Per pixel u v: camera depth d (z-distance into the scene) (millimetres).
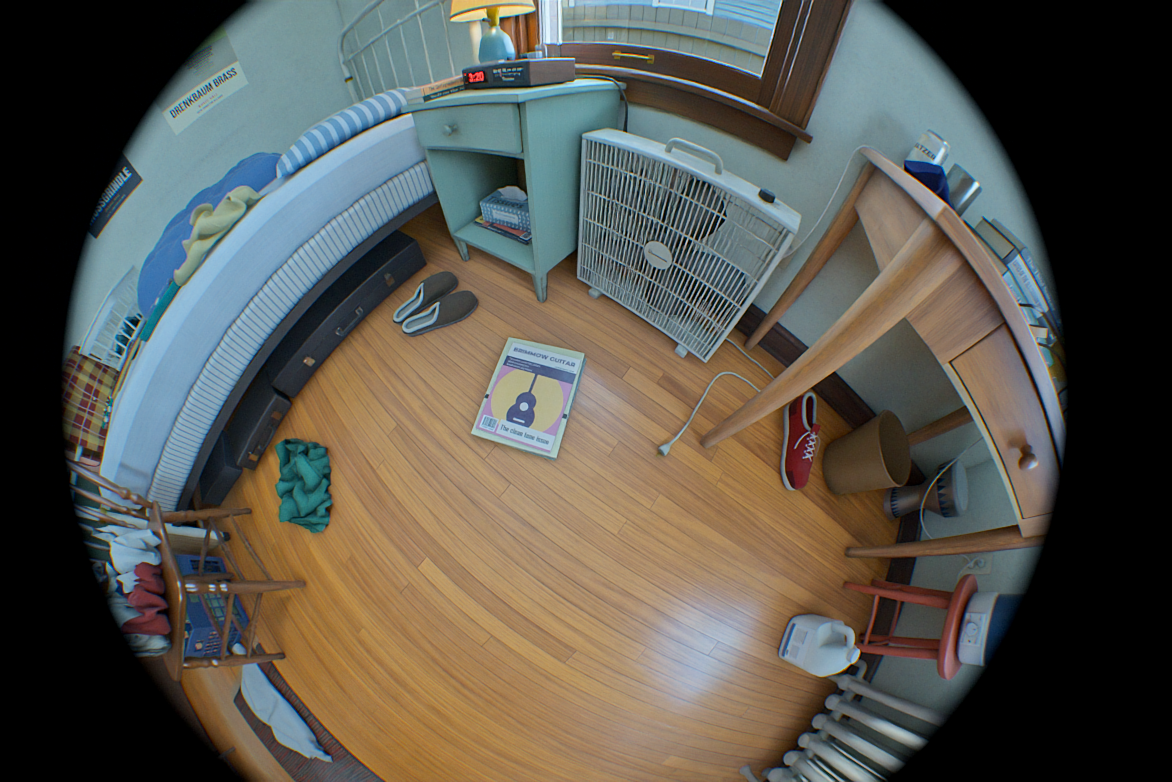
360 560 589
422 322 886
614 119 535
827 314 599
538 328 886
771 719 326
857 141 216
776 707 347
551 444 714
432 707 408
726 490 679
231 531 540
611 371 824
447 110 401
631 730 389
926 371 378
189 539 345
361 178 543
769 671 423
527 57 297
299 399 791
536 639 531
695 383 809
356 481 684
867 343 220
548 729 399
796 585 538
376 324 914
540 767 322
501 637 531
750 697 390
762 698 379
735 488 680
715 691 424
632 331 881
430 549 622
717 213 449
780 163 402
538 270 777
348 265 680
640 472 708
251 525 572
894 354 462
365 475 694
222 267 317
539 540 642
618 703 438
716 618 532
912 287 130
